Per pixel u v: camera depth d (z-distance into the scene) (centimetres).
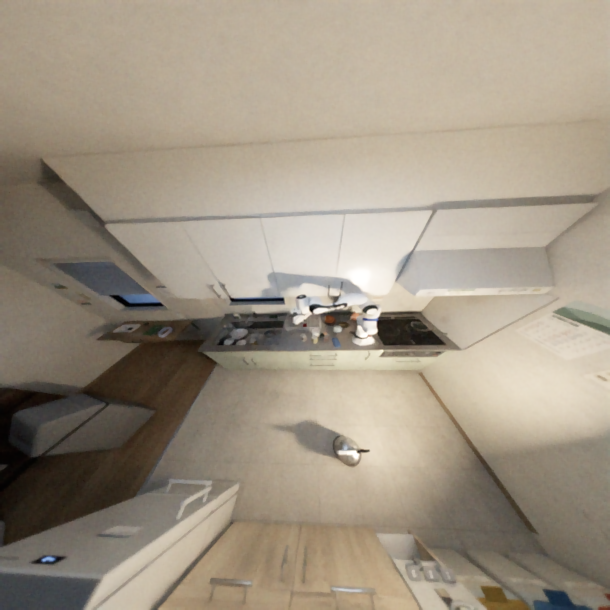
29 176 84.4
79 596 37.5
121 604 43.2
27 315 147.7
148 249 90.0
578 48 27.6
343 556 71.9
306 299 92.1
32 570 41.5
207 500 83.4
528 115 47.6
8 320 138.3
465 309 128.5
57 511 107.1
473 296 121.9
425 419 145.7
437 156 59.6
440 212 71.0
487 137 55.6
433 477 114.1
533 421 91.1
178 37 23.2
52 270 139.9
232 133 50.3
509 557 86.3
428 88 35.2
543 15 22.5
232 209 75.2
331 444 132.6
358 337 136.2
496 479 110.3
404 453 125.9
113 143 53.3
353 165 62.0
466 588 60.1
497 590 62.0
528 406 93.0
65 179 67.0
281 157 60.5
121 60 26.2
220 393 174.9
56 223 108.0
